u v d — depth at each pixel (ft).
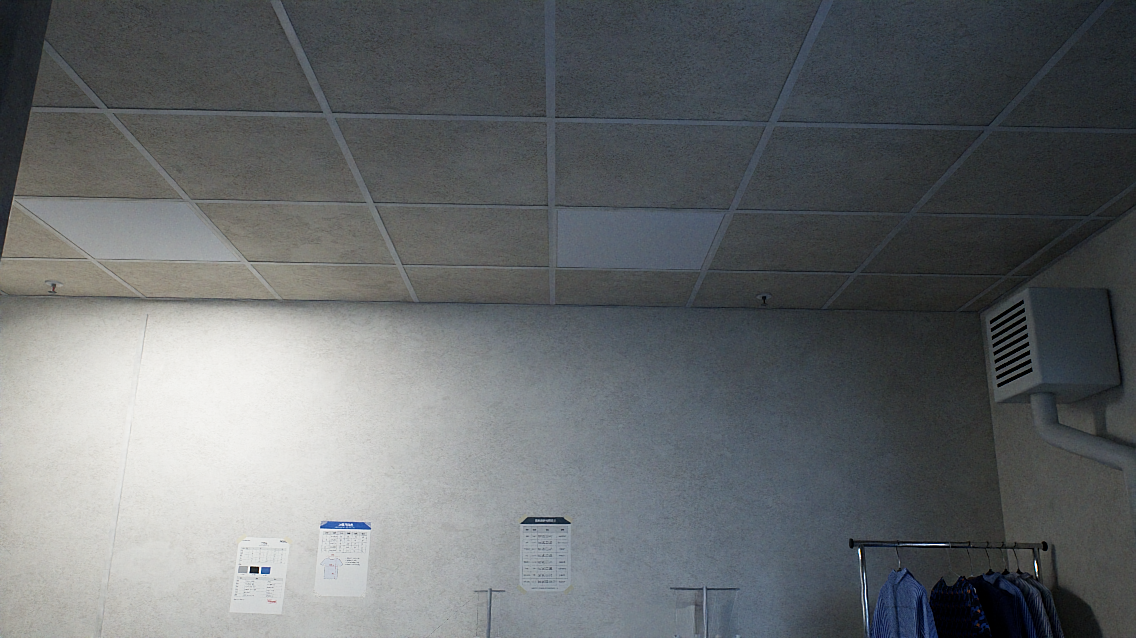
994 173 9.307
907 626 11.068
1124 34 7.012
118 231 11.076
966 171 9.272
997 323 11.242
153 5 6.827
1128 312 10.173
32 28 4.793
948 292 12.890
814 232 10.860
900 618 11.310
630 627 12.456
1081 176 9.348
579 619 12.474
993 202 9.981
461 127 8.542
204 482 12.901
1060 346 10.338
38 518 12.727
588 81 7.748
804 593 12.617
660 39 7.153
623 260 11.801
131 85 7.911
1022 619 10.769
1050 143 8.687
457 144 8.864
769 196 9.906
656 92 7.902
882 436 13.240
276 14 6.894
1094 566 10.733
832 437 13.224
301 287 13.053
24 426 13.078
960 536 12.865
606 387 13.374
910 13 6.797
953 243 11.137
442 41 7.220
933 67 7.478
